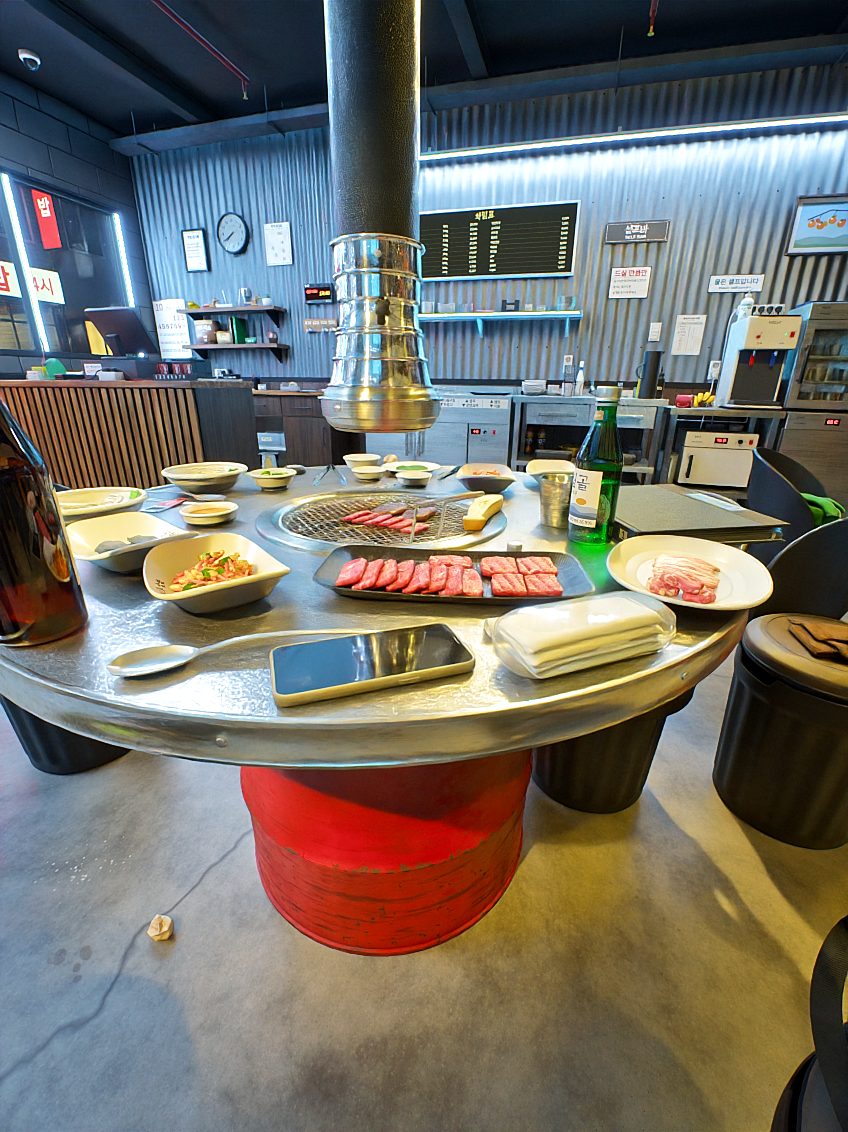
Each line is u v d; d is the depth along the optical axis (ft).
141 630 1.445
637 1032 2.359
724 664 5.593
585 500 2.198
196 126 11.657
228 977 2.561
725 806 3.677
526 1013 2.433
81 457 9.615
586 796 3.554
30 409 9.597
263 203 12.776
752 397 10.265
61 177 11.714
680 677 1.343
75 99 11.386
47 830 3.382
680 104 9.773
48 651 1.324
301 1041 2.311
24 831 3.369
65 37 8.676
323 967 2.618
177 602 1.439
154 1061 2.223
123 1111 2.058
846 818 3.198
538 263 11.307
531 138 10.648
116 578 1.822
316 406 13.041
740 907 2.948
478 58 9.275
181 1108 2.075
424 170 11.456
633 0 8.252
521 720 1.125
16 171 10.765
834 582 3.662
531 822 3.529
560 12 8.583
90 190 12.444
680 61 8.869
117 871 3.111
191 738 1.084
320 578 1.688
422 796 2.285
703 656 1.393
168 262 14.085
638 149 10.233
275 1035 2.331
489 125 10.780
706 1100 2.121
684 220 10.414
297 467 3.926
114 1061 2.217
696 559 1.954
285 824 2.482
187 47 9.605
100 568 1.917
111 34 9.202
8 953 2.633
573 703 1.159
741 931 2.814
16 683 1.237
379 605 1.634
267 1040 2.311
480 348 12.523
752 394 10.246
